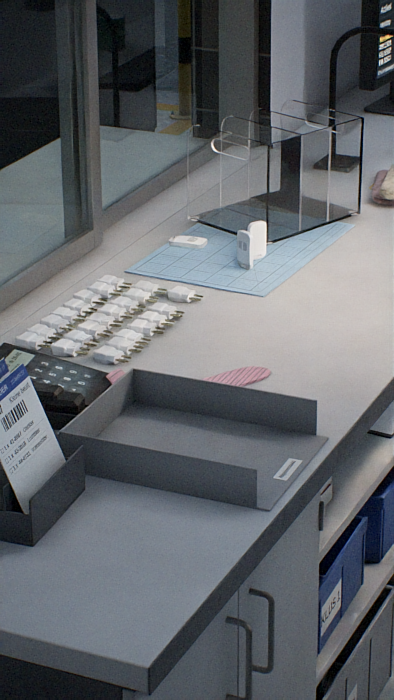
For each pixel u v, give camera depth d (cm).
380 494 358.2
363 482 311.8
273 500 250.9
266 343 304.6
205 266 339.1
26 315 317.4
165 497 252.8
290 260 341.8
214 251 346.8
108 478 258.0
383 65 422.0
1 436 239.4
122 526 245.0
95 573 233.2
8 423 241.6
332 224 361.1
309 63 429.7
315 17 428.3
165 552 238.2
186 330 310.3
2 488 237.7
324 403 281.8
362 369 294.1
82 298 320.8
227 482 249.5
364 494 307.9
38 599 227.3
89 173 342.6
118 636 219.1
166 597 227.5
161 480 254.1
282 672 268.4
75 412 272.9
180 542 240.7
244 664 251.5
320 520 272.6
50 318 311.1
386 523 332.8
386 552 336.1
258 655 256.6
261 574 251.9
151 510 249.2
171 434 270.9
